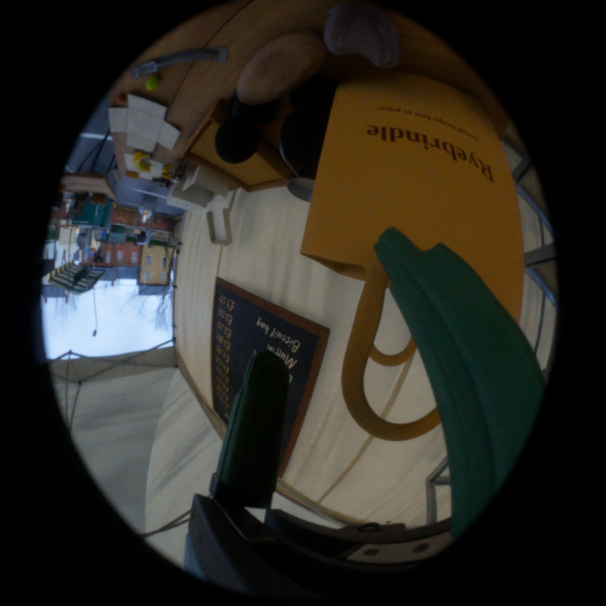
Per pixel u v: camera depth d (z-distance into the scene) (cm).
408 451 29.4
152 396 89.6
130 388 70.9
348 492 39.2
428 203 6.6
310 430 49.8
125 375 73.1
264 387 7.8
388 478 31.1
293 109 15.6
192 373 107.6
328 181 10.0
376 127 7.6
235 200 71.8
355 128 8.6
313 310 48.3
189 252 106.5
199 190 46.8
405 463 28.9
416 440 28.7
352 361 9.4
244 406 6.2
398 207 7.7
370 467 36.5
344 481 41.3
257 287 62.5
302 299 49.9
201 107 13.5
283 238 54.9
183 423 87.5
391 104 6.4
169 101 8.1
